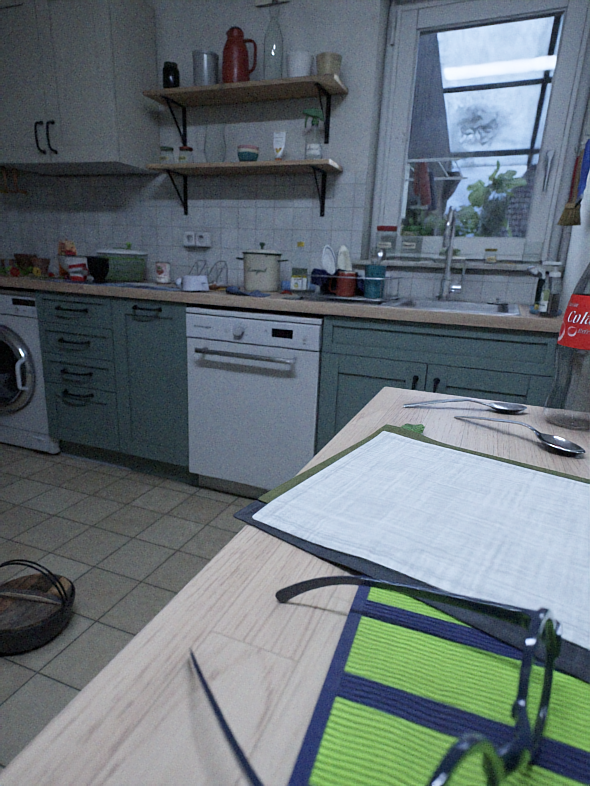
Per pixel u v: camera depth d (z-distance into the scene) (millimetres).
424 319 1705
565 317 519
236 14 2300
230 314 1992
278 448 2048
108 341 2279
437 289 2229
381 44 2168
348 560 271
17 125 2506
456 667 205
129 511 2106
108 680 196
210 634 220
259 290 2288
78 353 2364
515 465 417
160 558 1791
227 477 2181
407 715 183
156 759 167
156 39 2471
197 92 2262
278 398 1995
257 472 2115
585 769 168
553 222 2143
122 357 2270
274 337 1935
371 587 251
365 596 244
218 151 2480
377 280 1884
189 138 2523
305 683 197
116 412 2359
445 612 234
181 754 169
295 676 200
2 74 2468
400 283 2284
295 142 2328
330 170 2241
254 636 220
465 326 1679
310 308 1852
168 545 1872
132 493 2263
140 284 2403
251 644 216
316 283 1958
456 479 371
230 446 2137
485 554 277
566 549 286
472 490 354
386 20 2187
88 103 2326
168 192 2628
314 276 1972
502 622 229
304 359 1913
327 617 233
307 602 243
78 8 2235
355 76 2169
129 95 2351
